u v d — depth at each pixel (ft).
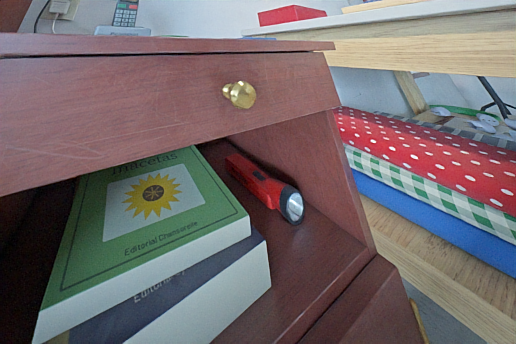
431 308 1.215
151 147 0.487
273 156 1.115
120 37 0.531
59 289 0.464
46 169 0.390
